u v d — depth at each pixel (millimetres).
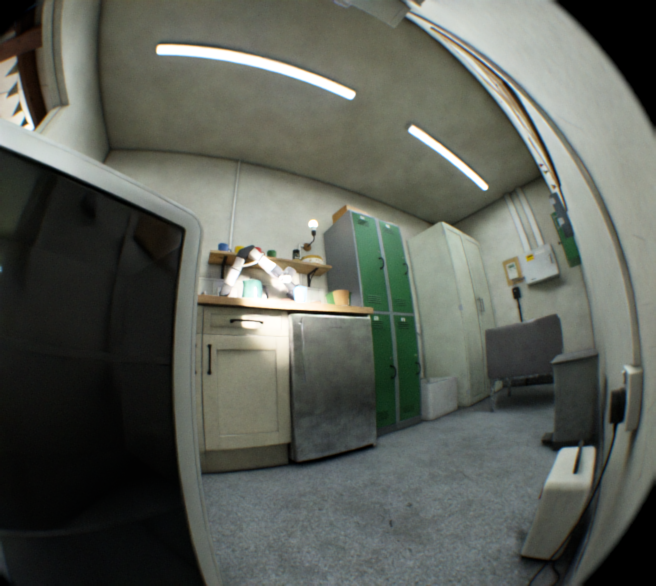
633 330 95
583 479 144
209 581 260
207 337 1128
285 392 1219
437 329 2363
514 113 510
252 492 844
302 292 1385
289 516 663
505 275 2420
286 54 1069
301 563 409
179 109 1414
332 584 316
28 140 139
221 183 1995
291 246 2129
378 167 2231
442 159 1980
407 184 2456
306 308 1335
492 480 604
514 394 1809
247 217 2021
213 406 1061
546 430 782
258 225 2045
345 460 1182
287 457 1194
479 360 2085
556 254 1711
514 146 1498
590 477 132
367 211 2671
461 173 2124
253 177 2147
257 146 1957
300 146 1985
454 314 2173
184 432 353
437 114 1453
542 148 432
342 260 1978
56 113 662
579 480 152
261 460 1136
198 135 1731
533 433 833
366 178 2416
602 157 71
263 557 433
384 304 1810
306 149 2024
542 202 1797
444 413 1797
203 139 1788
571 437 489
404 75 1155
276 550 469
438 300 2375
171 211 396
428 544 395
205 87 1266
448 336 2222
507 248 2375
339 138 1881
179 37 789
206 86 1259
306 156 2116
